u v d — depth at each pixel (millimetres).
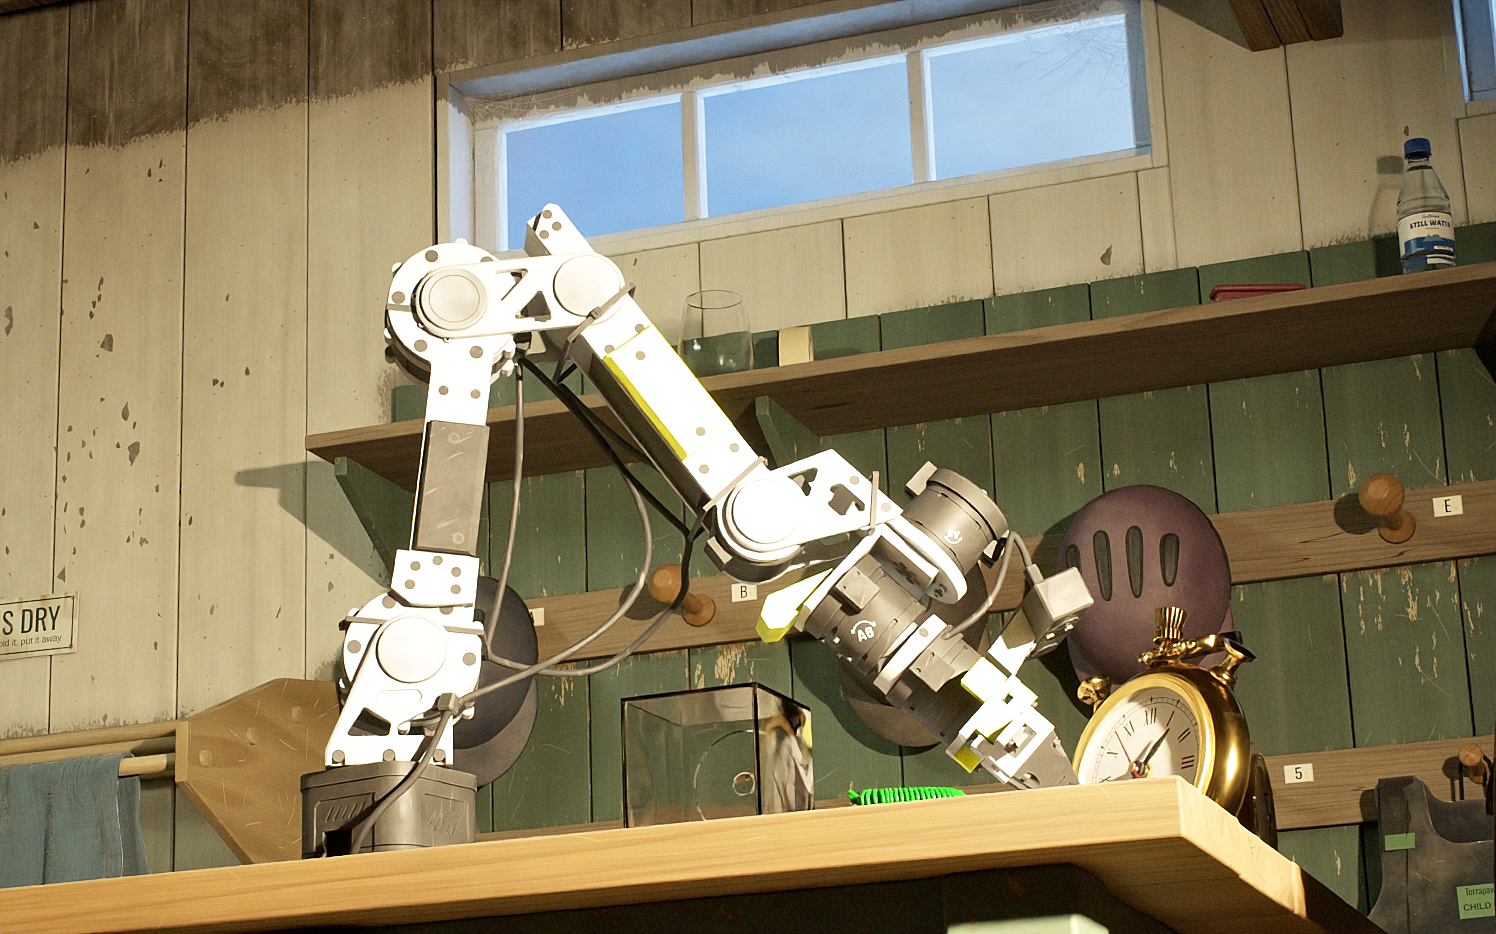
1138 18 4177
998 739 1842
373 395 4356
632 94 4423
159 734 4175
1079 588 1912
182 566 4394
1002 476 3976
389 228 4417
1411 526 3744
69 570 4458
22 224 4647
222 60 4596
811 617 1942
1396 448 3804
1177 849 1491
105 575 4435
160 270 4537
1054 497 3944
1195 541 3690
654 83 4415
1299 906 1724
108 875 3857
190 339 4488
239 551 4367
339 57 4523
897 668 1928
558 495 4192
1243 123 4004
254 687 4302
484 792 4117
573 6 4406
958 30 4267
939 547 1948
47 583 4467
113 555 4439
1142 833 1462
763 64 4361
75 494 4489
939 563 1939
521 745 4018
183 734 3847
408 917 1623
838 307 4138
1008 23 4243
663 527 4125
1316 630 3781
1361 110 3952
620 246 4277
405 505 4241
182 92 4606
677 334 4213
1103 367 3832
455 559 1904
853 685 3884
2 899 1671
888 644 1928
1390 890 3550
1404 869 3550
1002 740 1842
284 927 1643
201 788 3859
